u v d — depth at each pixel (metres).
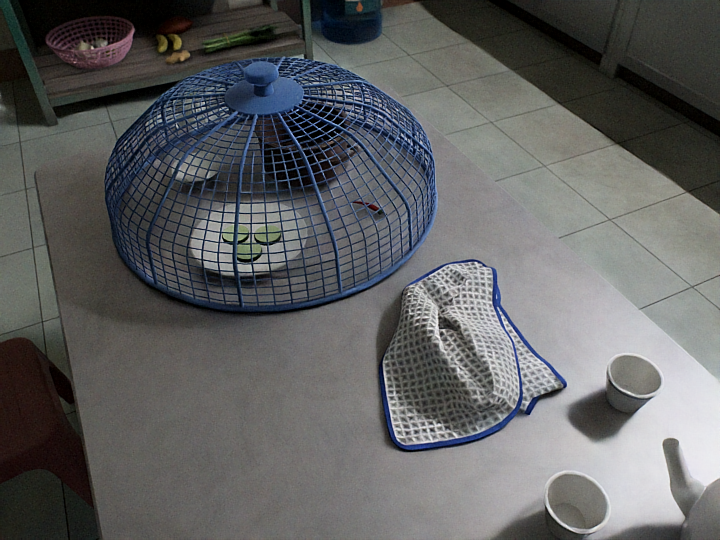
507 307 0.797
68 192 0.987
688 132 2.078
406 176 1.011
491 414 0.671
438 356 0.683
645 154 1.983
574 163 1.949
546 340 0.756
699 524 0.533
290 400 0.695
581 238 1.685
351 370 0.725
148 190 0.989
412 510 0.602
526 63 2.467
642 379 0.686
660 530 0.585
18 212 1.790
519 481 0.623
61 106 2.243
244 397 0.699
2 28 2.273
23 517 1.130
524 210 0.943
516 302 0.803
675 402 0.689
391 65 2.464
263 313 0.792
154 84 2.206
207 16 2.538
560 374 0.719
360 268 0.852
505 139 2.056
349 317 0.786
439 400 0.690
